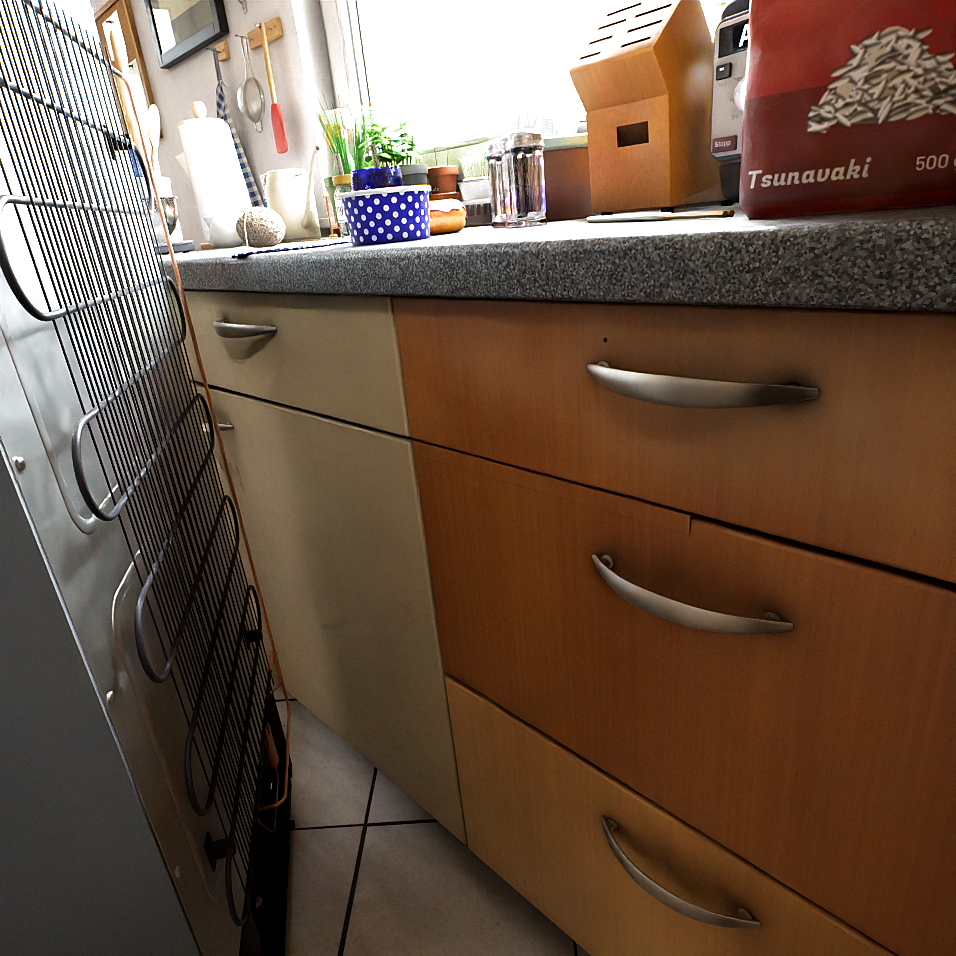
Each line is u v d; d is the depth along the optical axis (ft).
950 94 1.108
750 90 1.277
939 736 1.208
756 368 1.225
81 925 1.583
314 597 3.123
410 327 1.923
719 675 1.528
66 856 1.504
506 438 1.784
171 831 1.655
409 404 2.054
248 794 2.306
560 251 1.380
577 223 2.295
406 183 3.889
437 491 2.101
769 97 1.254
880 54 1.137
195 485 2.233
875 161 1.198
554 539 1.780
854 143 1.205
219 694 2.140
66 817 1.468
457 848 3.200
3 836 1.447
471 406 1.844
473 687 2.344
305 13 4.789
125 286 2.073
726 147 2.050
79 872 1.528
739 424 1.286
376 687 2.952
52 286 1.516
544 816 2.289
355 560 2.682
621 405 1.474
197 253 3.654
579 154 2.787
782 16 1.208
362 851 3.252
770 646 1.403
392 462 2.236
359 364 2.182
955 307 0.930
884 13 1.113
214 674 2.312
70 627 1.318
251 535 3.459
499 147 2.515
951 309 0.937
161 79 6.485
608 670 1.799
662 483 1.464
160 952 1.672
